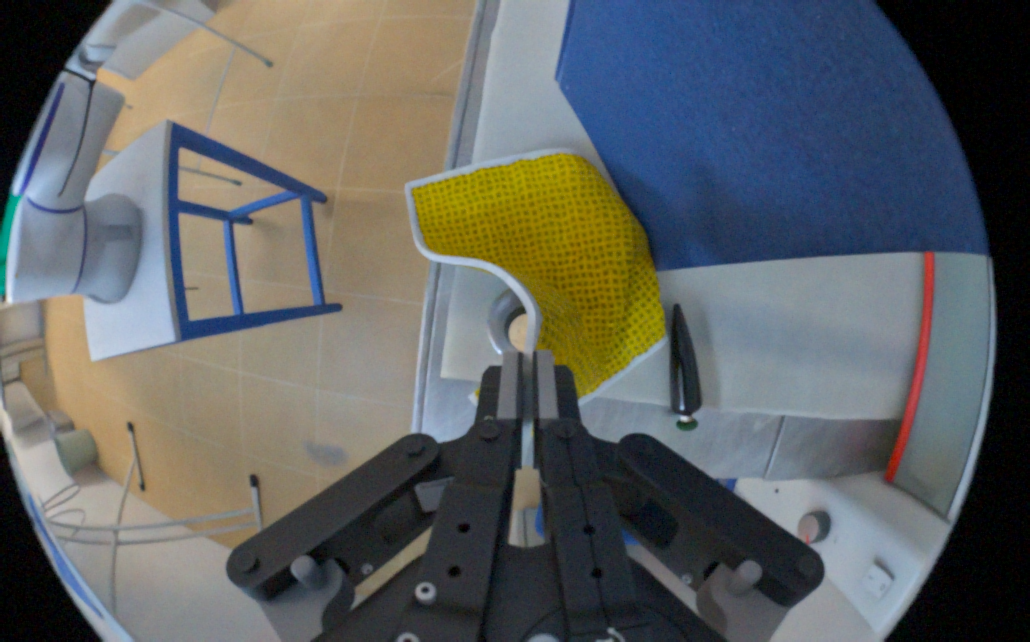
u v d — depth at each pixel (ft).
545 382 0.359
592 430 0.836
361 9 3.204
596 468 0.256
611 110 0.581
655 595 0.167
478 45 0.745
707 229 0.493
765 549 0.172
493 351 0.819
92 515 2.973
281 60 3.296
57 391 4.027
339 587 0.198
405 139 3.386
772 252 0.368
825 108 0.192
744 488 1.211
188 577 3.161
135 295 1.425
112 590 1.509
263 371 3.706
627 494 0.267
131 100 3.348
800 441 0.822
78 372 3.906
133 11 1.688
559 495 0.220
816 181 0.250
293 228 3.519
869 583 0.430
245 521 3.970
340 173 3.445
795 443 0.823
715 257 0.508
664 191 0.564
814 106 0.203
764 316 0.780
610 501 0.211
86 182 0.890
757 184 0.339
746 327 0.786
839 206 0.234
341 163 3.430
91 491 3.448
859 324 0.769
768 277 0.770
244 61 3.297
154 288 1.416
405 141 3.389
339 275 3.559
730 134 0.338
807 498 0.860
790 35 0.176
